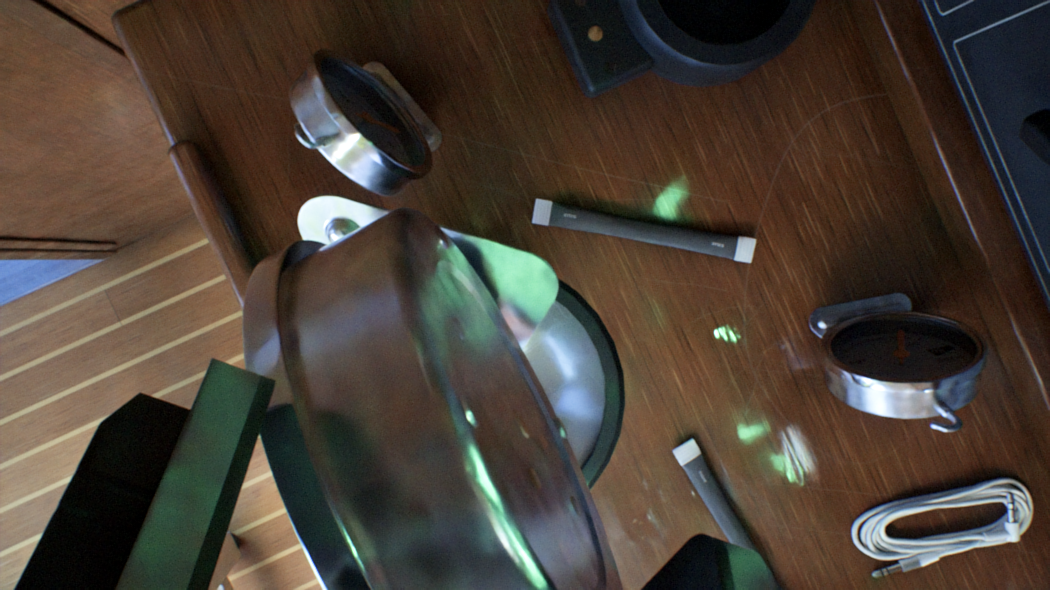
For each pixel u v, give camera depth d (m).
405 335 0.104
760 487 0.489
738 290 0.485
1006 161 0.439
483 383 0.122
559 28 0.460
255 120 0.469
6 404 1.348
